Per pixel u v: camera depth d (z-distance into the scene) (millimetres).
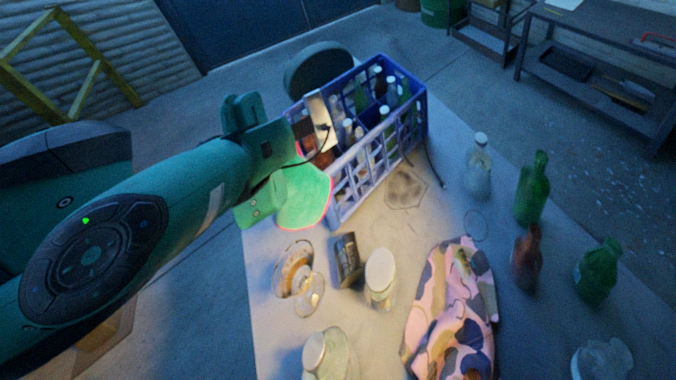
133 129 2098
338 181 843
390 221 771
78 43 1934
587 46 2310
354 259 665
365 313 629
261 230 776
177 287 1298
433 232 745
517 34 2844
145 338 1179
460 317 584
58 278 194
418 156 930
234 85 2444
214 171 275
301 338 607
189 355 1129
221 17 2510
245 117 410
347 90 2192
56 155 249
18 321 197
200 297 1261
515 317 615
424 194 826
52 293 192
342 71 1149
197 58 2478
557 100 2098
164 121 2141
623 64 2139
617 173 1619
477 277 663
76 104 1638
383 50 2782
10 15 1758
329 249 727
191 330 1182
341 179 851
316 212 616
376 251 627
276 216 583
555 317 615
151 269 215
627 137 1817
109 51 2085
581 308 625
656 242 1350
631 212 1452
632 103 1758
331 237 749
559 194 1525
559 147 1762
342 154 827
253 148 347
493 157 917
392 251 715
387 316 623
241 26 2651
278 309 645
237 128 402
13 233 224
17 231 225
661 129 1554
